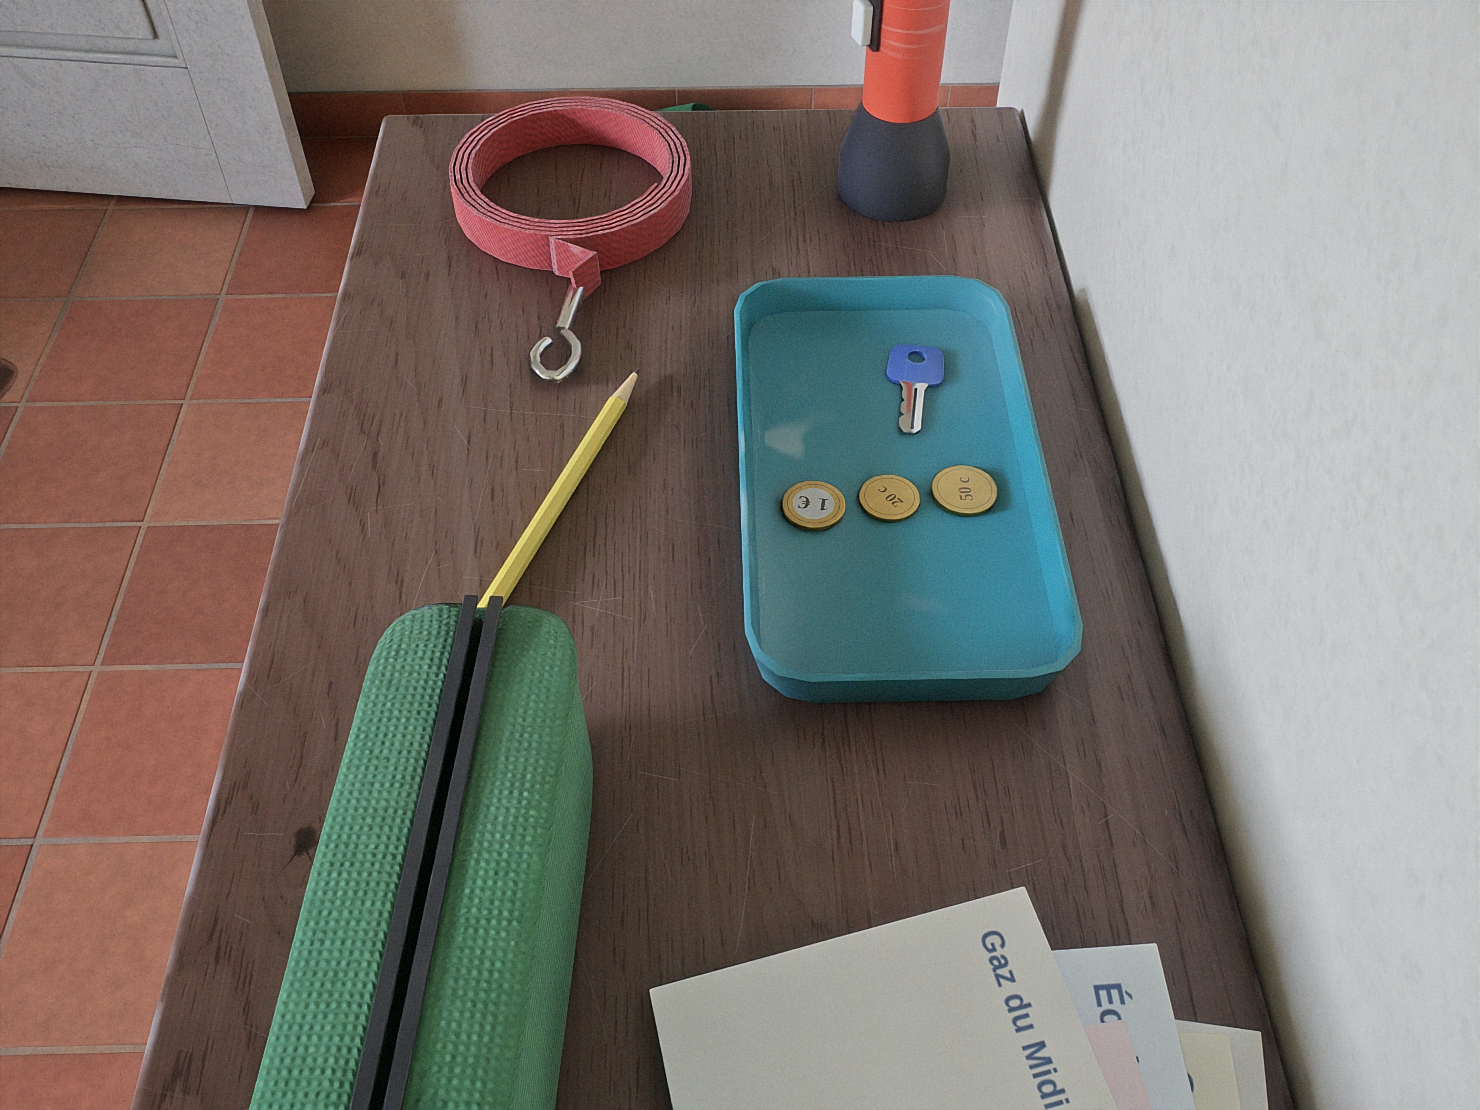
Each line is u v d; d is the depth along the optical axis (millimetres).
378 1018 306
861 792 432
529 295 588
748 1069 366
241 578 1545
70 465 1658
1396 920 318
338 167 2054
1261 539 393
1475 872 284
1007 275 597
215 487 1635
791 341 563
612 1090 373
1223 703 425
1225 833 426
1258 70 389
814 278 561
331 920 323
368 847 334
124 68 1831
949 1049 363
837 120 674
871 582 481
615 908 407
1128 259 514
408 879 327
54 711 1430
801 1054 367
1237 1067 374
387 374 556
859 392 543
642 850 419
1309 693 363
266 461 1662
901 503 502
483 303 585
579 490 515
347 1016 307
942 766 438
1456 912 292
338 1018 307
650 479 519
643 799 430
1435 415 297
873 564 487
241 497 1624
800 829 424
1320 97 350
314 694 456
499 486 516
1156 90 478
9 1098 1176
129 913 1285
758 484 508
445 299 587
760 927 403
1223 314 419
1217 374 425
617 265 598
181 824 1345
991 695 446
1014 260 603
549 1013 349
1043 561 479
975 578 482
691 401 546
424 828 336
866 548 491
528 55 2015
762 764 438
